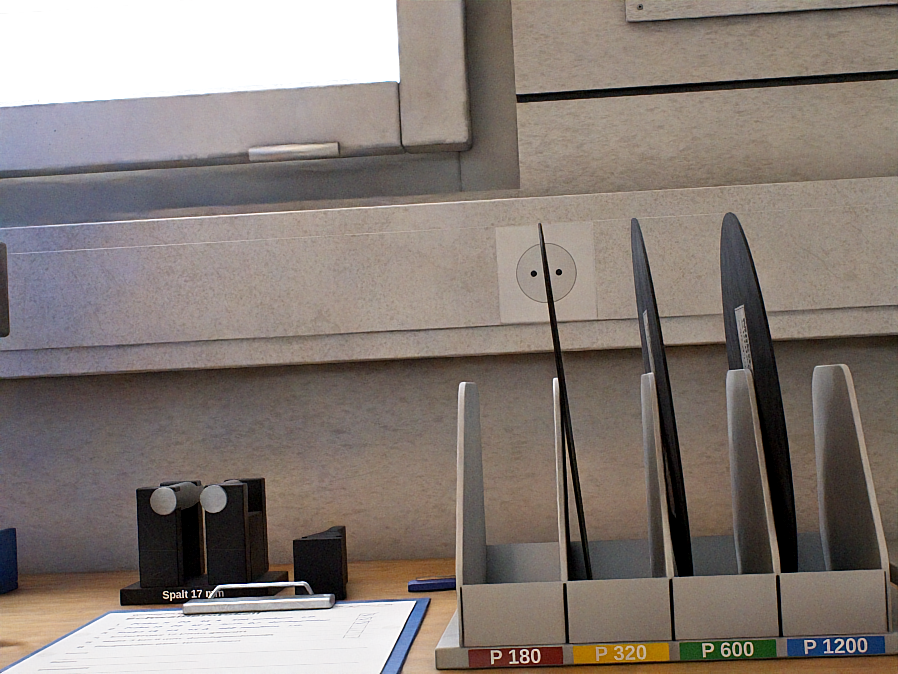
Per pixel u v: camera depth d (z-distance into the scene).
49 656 0.873
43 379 1.375
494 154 1.392
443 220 1.291
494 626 0.794
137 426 1.366
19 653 0.918
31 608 1.125
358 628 0.923
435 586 1.113
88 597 1.174
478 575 0.909
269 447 1.356
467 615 0.796
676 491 0.828
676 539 0.902
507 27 1.395
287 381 1.356
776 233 1.263
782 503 0.816
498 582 0.977
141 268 1.307
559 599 0.792
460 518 0.819
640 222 1.273
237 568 1.110
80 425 1.371
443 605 1.037
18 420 1.376
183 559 1.178
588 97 1.354
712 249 1.267
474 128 1.395
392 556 1.343
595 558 0.981
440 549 1.340
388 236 1.290
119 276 1.309
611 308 1.272
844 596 0.780
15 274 1.317
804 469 1.316
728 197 1.271
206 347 1.304
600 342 1.276
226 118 1.361
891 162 1.318
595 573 0.974
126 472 1.366
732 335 0.947
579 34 1.344
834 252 1.258
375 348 1.292
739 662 0.779
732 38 1.333
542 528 1.333
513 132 1.392
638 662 0.788
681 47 1.336
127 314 1.307
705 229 1.268
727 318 0.962
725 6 1.326
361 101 1.352
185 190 1.418
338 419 1.351
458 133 1.343
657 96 1.337
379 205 1.354
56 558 1.369
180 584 1.118
